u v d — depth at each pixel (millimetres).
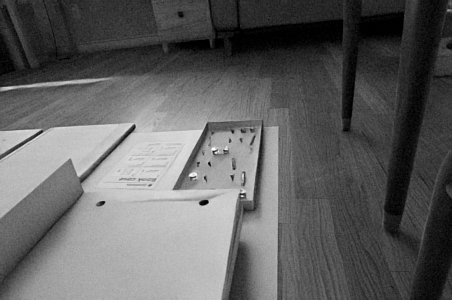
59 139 896
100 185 663
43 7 2745
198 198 470
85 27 2771
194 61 1808
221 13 1671
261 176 621
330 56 1510
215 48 2143
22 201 399
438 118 764
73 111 1200
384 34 1876
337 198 535
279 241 462
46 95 1504
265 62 1558
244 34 2577
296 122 845
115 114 1100
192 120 953
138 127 957
